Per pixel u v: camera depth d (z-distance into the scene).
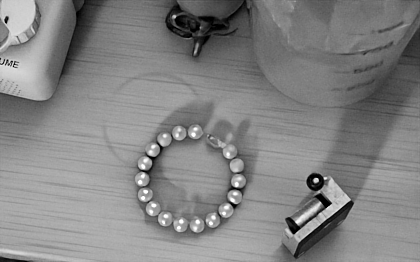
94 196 0.641
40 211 0.638
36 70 0.608
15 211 0.639
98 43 0.671
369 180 0.641
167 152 0.648
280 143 0.649
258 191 0.640
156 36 0.671
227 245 0.630
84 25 0.674
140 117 0.655
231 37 0.670
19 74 0.608
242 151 0.648
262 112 0.655
